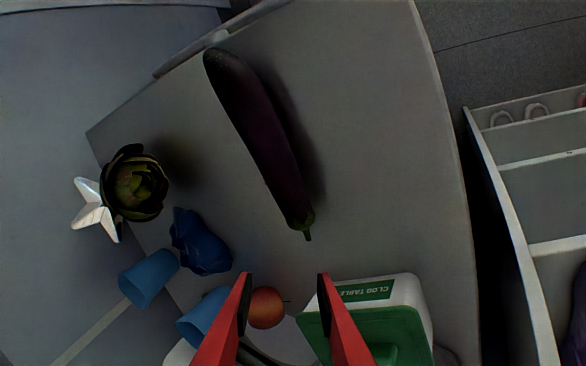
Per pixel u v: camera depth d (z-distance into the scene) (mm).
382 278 355
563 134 635
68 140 584
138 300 472
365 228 348
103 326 569
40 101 531
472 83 986
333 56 283
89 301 559
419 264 339
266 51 306
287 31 289
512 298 374
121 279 459
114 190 375
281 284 441
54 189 542
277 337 503
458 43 949
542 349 196
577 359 261
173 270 504
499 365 460
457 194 290
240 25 456
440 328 365
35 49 522
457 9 902
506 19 846
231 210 417
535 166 480
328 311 102
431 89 260
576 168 446
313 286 418
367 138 304
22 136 491
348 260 376
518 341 317
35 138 516
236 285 116
